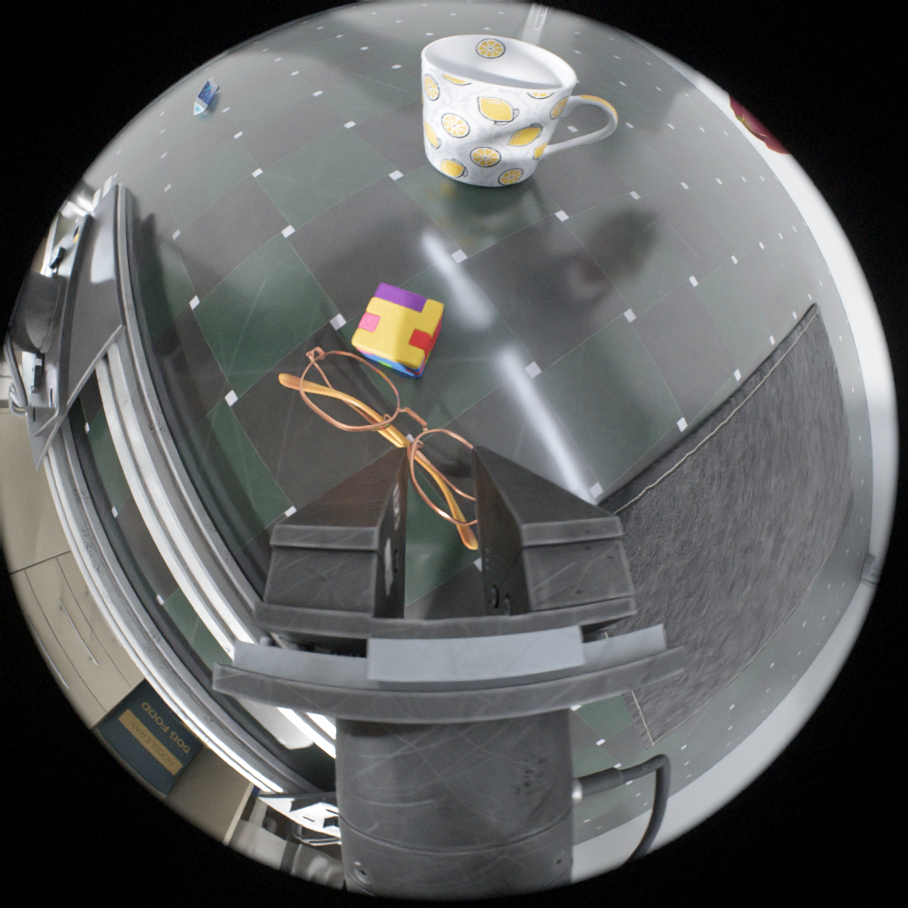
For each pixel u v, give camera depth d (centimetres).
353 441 17.2
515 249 17.0
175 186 15.3
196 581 14.7
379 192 16.5
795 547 19.0
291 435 17.1
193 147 15.0
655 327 17.6
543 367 17.4
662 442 18.0
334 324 16.9
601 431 17.8
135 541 16.9
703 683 19.2
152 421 15.4
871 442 20.3
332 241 16.5
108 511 16.6
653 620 18.3
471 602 18.0
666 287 17.5
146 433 14.2
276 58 14.3
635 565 17.9
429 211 16.7
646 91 16.3
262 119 15.3
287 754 18.3
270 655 5.3
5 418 31.4
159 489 13.9
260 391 16.9
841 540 20.4
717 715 20.4
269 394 16.9
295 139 15.8
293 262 16.5
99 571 14.3
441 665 5.1
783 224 17.7
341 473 17.3
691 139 16.8
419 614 17.9
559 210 17.0
